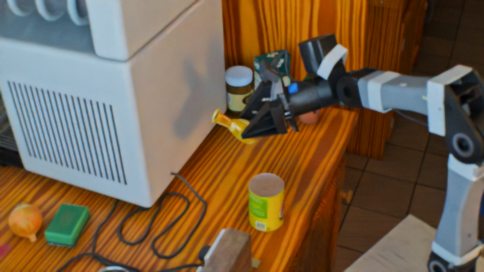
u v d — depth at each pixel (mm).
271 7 1525
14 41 1187
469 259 973
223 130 1590
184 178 1439
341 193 1777
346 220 2561
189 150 1429
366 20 1458
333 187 1652
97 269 1216
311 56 1079
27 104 1273
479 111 856
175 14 1212
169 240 1278
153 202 1311
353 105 1033
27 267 1223
